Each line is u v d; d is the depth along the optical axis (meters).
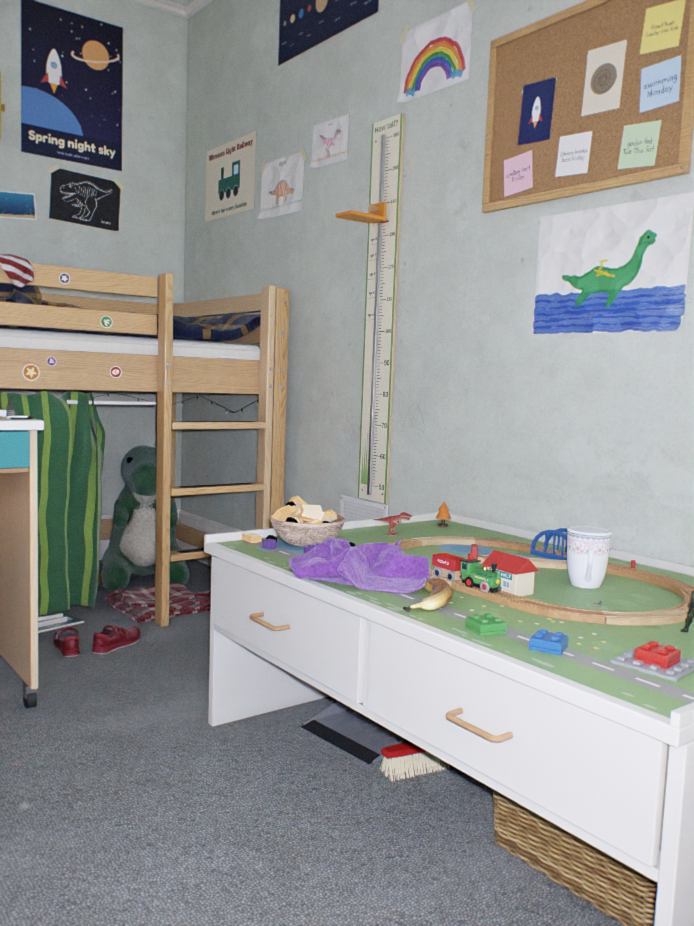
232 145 3.299
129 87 3.457
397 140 2.469
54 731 1.871
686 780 0.956
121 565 3.088
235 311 3.120
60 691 2.105
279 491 2.945
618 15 1.846
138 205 3.537
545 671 1.107
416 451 2.467
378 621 1.372
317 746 1.843
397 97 2.480
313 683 1.573
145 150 3.529
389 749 1.711
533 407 2.098
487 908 1.294
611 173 1.875
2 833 1.453
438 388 2.380
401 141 2.456
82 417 2.484
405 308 2.485
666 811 0.972
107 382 2.526
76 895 1.289
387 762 1.713
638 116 1.814
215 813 1.546
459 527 2.198
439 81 2.330
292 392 3.009
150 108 3.523
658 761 0.967
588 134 1.920
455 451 2.333
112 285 2.505
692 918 1.003
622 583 1.628
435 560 1.578
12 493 2.025
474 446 2.271
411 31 2.417
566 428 2.016
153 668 2.293
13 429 1.844
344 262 2.725
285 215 3.005
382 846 1.456
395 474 2.551
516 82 2.091
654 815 0.974
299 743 1.855
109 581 3.045
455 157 2.291
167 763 1.737
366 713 1.440
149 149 3.540
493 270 2.191
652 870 0.990
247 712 1.983
